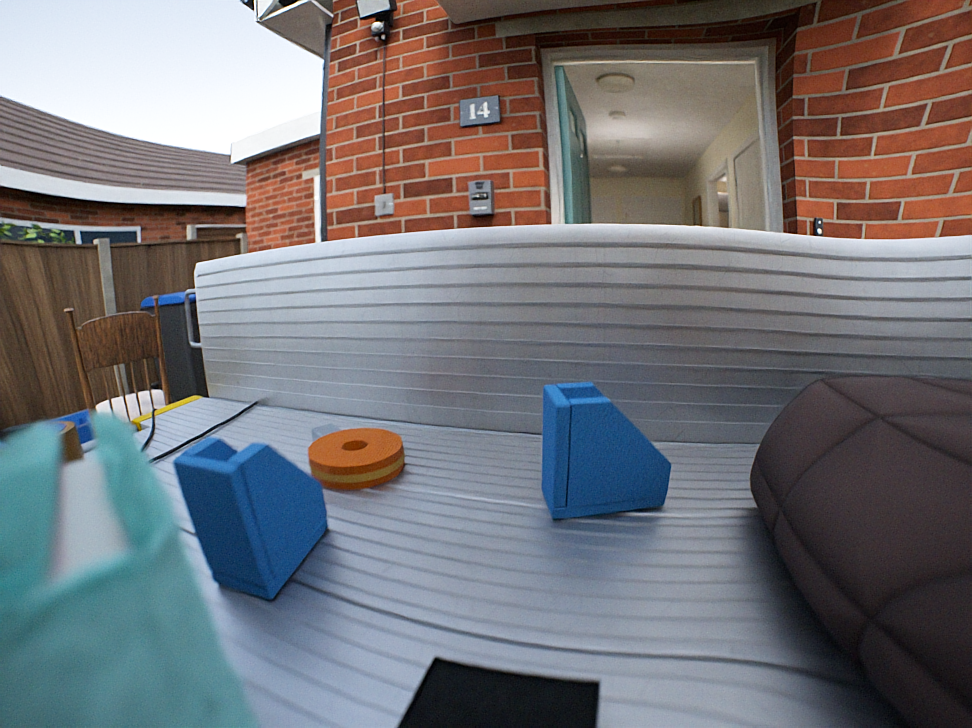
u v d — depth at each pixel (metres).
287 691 0.168
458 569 0.282
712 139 3.459
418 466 0.445
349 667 0.189
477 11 1.330
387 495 0.386
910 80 1.017
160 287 3.186
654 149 4.149
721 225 8.843
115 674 0.064
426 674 0.178
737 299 0.412
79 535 0.084
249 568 0.230
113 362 1.637
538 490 0.387
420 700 0.162
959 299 0.329
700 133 3.337
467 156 1.555
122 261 2.764
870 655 0.137
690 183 5.049
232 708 0.090
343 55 1.602
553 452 0.326
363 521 0.342
